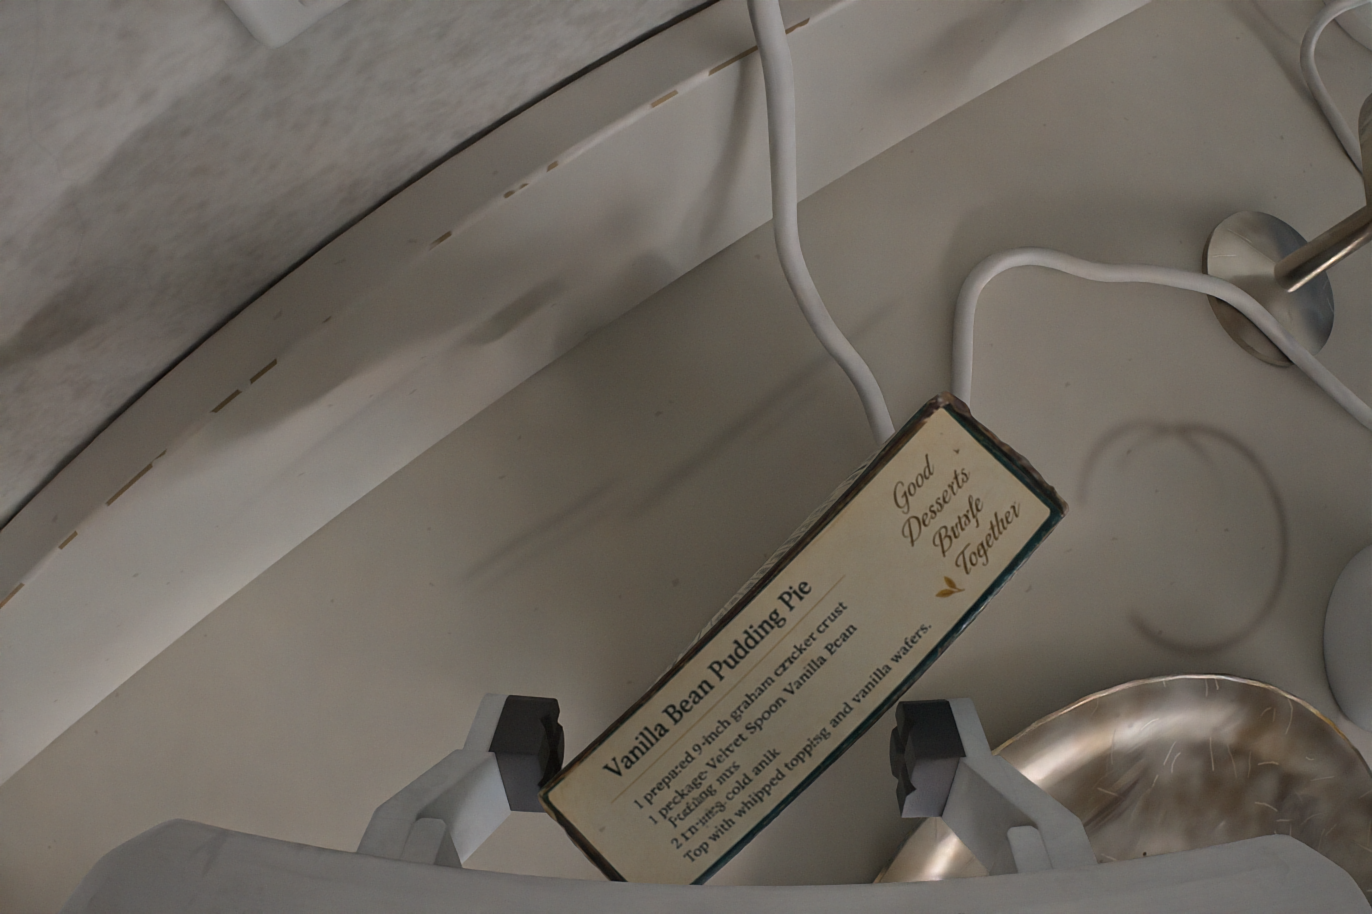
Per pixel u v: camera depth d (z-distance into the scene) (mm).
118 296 120
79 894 80
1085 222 232
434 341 177
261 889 88
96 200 100
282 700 219
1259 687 190
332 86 116
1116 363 223
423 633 220
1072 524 215
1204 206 231
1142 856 192
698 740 126
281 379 149
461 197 146
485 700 138
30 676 172
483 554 224
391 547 226
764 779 123
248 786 214
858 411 225
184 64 92
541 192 152
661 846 122
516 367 219
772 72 144
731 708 127
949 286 231
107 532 147
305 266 146
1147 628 207
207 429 144
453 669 218
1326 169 232
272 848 95
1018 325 227
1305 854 84
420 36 118
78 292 112
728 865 203
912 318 229
